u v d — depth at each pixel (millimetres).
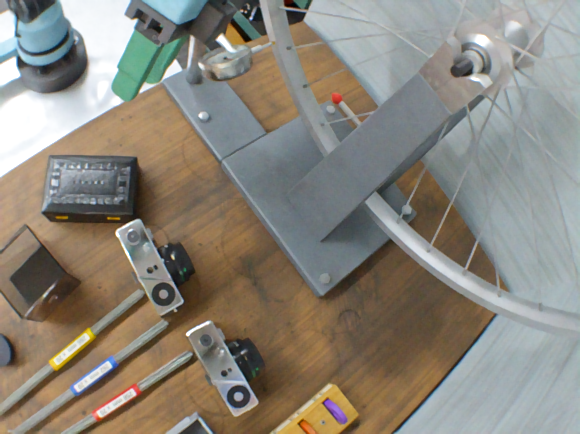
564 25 351
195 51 495
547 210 518
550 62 395
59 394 423
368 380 535
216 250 529
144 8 275
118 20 796
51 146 502
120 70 328
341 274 542
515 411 392
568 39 358
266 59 634
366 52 643
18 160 660
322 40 709
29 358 424
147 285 425
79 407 426
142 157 535
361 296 566
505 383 456
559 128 435
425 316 585
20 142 669
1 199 463
